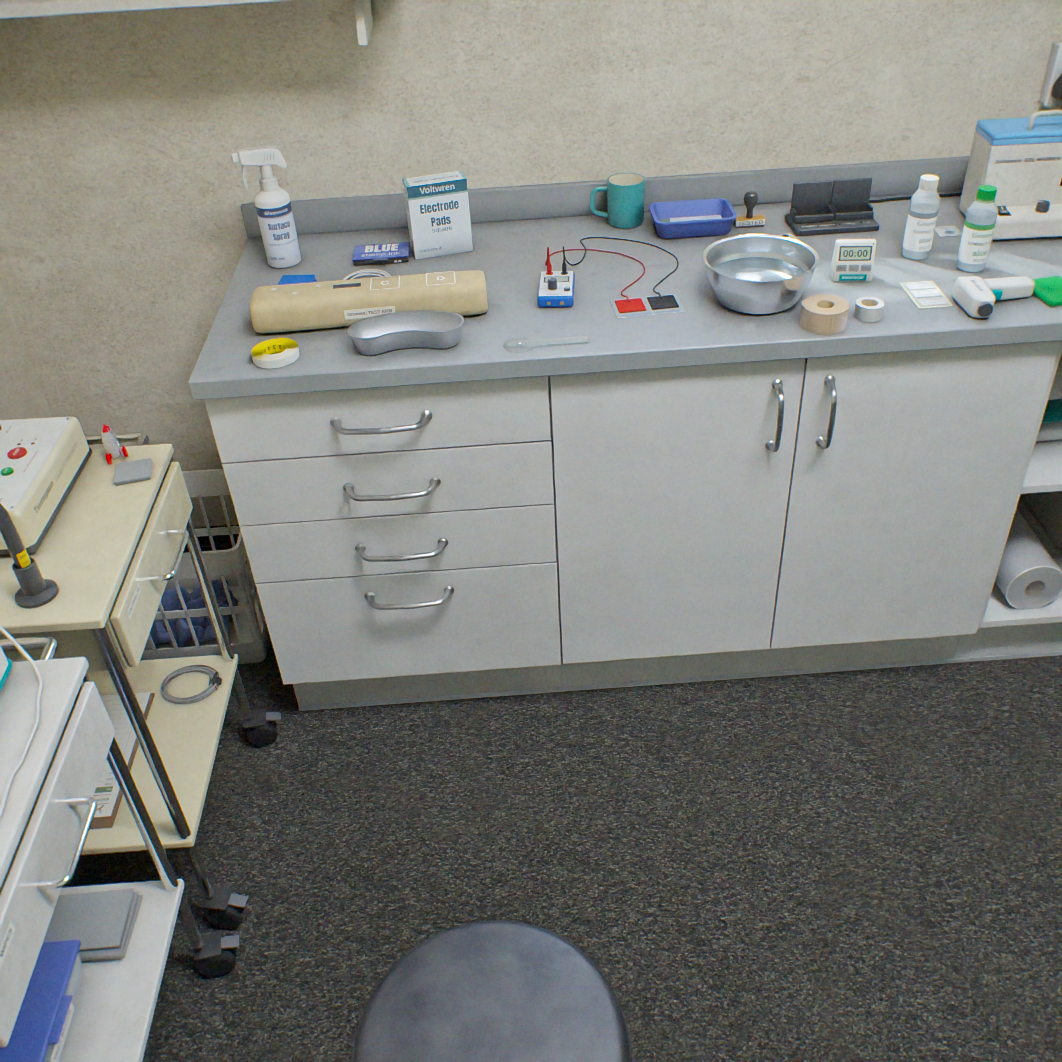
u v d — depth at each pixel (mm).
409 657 2205
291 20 2002
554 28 2037
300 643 2163
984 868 1976
